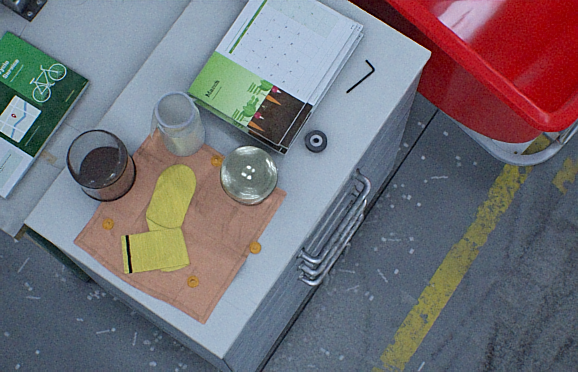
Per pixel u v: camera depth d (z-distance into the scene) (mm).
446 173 3000
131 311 2908
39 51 2232
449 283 2919
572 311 2898
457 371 2859
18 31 2259
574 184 2989
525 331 2885
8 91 2209
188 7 2162
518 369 2859
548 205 2974
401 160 3011
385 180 2997
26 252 2952
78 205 2057
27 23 2264
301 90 2082
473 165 3006
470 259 2936
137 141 2090
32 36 2256
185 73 2125
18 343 2888
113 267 2025
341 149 2082
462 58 2138
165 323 2342
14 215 2156
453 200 2980
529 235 2953
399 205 2978
